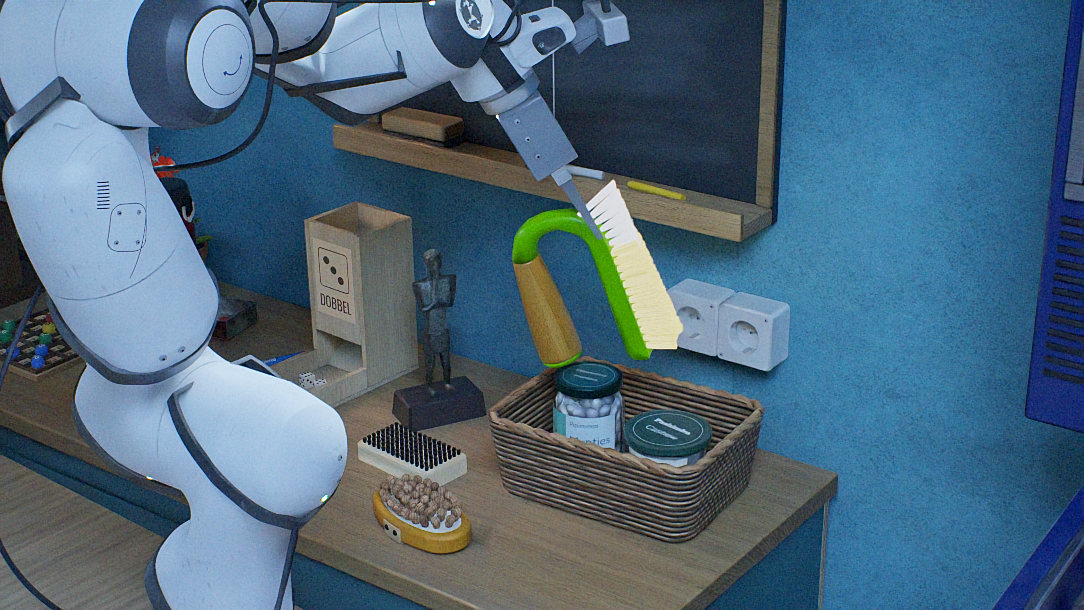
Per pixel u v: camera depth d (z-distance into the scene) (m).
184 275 1.193
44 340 2.182
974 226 1.675
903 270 1.742
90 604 1.690
